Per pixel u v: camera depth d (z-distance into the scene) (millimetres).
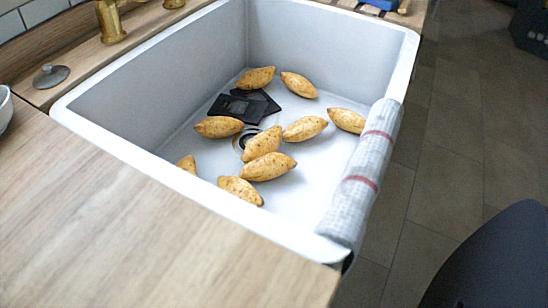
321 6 684
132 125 574
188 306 233
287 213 573
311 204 588
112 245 266
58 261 251
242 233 281
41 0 454
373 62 704
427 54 2403
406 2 672
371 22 642
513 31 2917
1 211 282
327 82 808
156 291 240
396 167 1535
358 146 385
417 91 2011
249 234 281
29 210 285
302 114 765
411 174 1505
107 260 256
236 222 300
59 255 255
